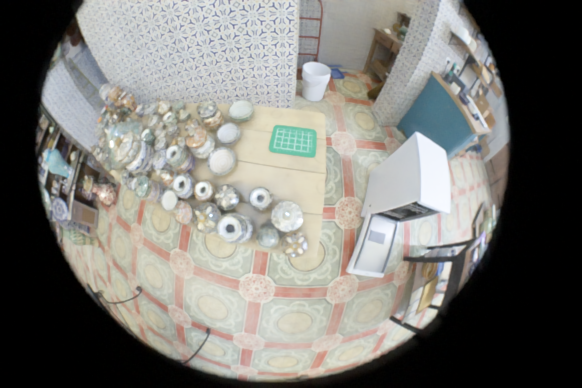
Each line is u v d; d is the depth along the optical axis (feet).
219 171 1.625
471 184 2.247
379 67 5.327
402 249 2.260
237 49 2.336
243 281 2.380
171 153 1.418
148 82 2.535
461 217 1.793
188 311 1.612
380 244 2.209
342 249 2.671
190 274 2.359
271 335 1.361
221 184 1.575
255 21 1.880
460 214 1.897
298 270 2.508
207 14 1.625
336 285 2.154
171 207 1.386
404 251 2.203
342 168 3.811
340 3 3.686
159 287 1.889
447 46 1.169
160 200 1.377
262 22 1.906
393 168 2.406
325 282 2.250
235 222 1.015
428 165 1.493
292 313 1.814
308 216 1.348
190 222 1.330
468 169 2.738
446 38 1.006
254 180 1.589
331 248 2.726
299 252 1.054
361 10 3.731
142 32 1.458
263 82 3.069
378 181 2.895
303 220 1.330
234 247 2.868
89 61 2.650
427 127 2.789
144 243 2.633
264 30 2.044
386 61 5.608
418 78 2.478
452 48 1.092
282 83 3.112
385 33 3.876
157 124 2.021
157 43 1.808
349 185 3.535
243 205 1.442
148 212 3.215
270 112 2.112
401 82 2.988
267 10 1.712
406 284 1.517
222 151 1.737
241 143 1.853
